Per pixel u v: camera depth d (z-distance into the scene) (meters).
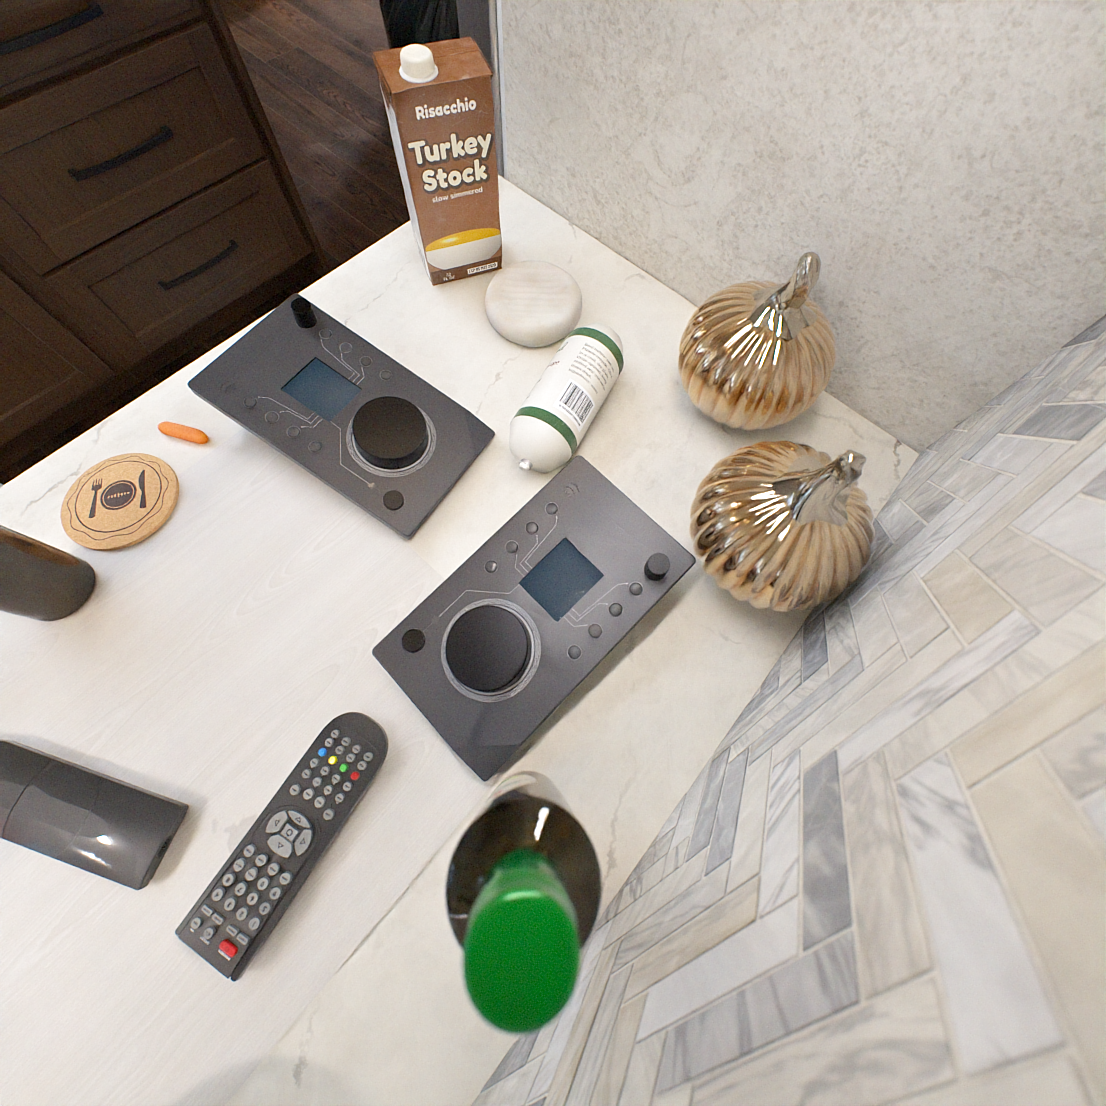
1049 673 0.174
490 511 0.490
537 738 0.416
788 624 0.463
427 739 0.410
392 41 1.545
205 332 1.652
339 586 0.453
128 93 1.099
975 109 0.342
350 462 0.461
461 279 0.599
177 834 0.377
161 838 0.361
